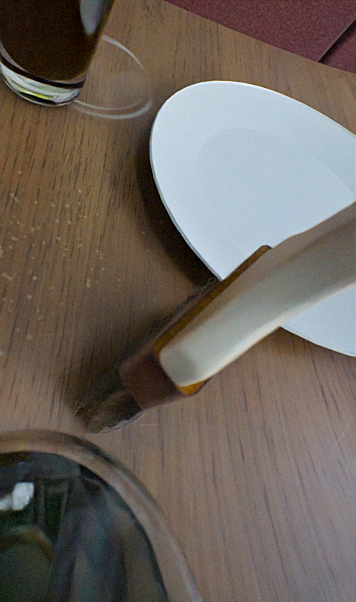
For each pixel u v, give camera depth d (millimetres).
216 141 253
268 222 225
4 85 224
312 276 71
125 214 201
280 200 240
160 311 175
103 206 199
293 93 339
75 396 144
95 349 156
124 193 209
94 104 243
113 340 160
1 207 178
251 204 229
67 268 172
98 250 182
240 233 212
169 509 135
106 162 218
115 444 140
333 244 66
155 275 185
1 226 172
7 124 208
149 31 317
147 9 336
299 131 285
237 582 134
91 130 228
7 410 134
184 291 186
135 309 172
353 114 349
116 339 161
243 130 270
